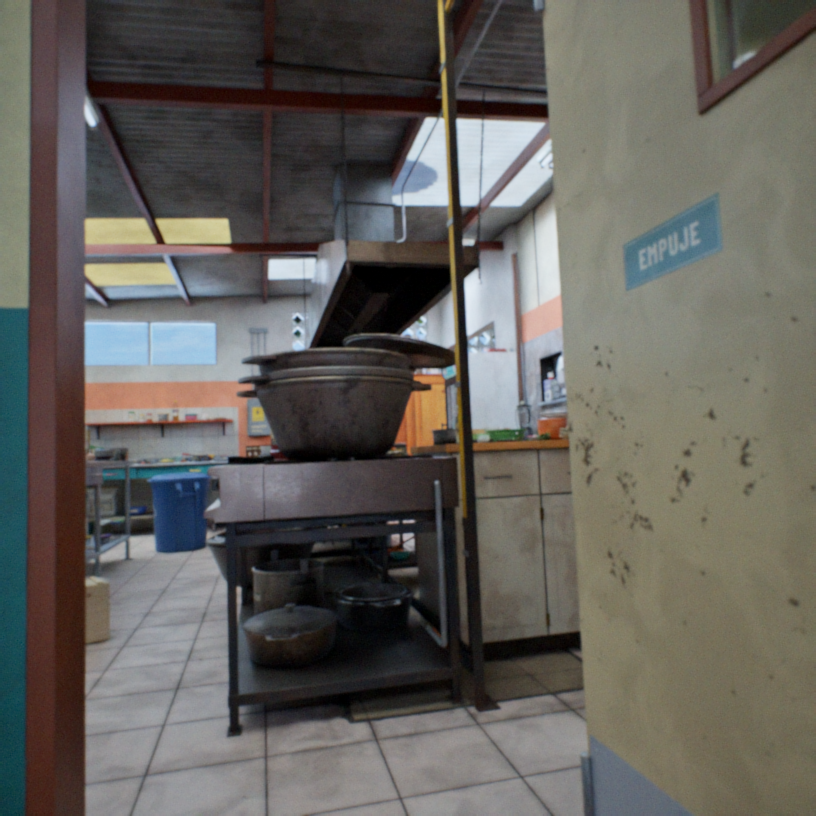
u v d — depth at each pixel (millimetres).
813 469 651
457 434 2561
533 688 2200
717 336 777
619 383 979
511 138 4619
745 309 734
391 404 2294
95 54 3287
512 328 6480
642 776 939
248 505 1998
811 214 647
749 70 714
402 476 2127
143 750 1848
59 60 906
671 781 877
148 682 2419
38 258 868
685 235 828
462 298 2155
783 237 681
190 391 8137
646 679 927
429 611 2668
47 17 898
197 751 1828
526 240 6234
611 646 1014
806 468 659
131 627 3240
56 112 890
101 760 1797
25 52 887
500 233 6773
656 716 906
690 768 839
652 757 917
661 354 881
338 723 1979
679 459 849
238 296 8377
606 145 1001
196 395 8151
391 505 2109
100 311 7960
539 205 5931
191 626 3211
